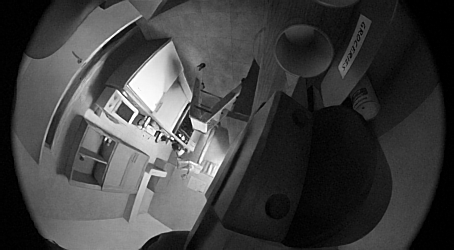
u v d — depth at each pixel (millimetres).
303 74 193
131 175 1533
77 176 651
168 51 1292
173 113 1915
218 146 3152
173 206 2515
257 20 834
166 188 2687
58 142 460
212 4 785
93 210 883
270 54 284
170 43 1256
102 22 467
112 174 1154
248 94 748
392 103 118
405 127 93
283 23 195
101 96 950
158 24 1074
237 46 1170
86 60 467
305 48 212
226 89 1910
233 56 1311
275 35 230
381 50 93
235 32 1021
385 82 136
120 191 1280
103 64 892
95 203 962
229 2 738
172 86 1665
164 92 1525
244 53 1225
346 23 115
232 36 1074
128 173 1458
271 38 242
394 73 94
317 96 80
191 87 2178
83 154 720
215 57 1405
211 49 1307
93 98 912
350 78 142
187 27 1082
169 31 1166
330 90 224
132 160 1483
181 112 2121
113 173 1173
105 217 1102
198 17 944
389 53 77
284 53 204
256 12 765
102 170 1037
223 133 3297
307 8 139
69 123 618
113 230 1003
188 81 2040
